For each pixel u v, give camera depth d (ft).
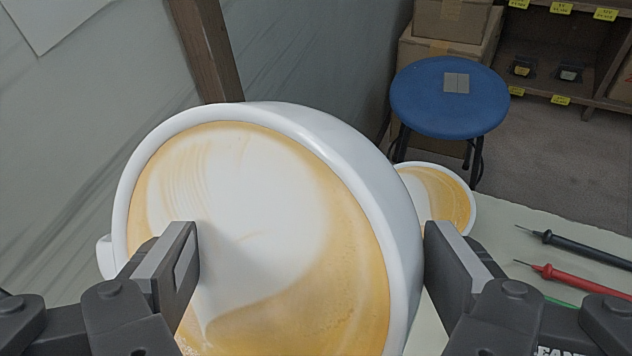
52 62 1.128
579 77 5.068
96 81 1.269
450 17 3.943
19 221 1.169
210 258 0.466
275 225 0.421
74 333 0.298
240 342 0.470
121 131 1.412
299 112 0.424
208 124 0.434
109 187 1.433
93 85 1.263
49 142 1.185
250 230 0.436
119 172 1.455
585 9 4.267
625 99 4.838
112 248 0.520
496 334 0.243
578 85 5.109
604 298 0.294
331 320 0.413
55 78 1.148
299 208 0.406
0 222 1.121
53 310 0.324
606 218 4.365
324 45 2.792
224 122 0.425
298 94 2.633
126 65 1.354
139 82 1.424
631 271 1.430
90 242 1.425
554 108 5.361
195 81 1.689
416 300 0.406
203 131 0.440
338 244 0.395
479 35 3.970
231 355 0.480
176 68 1.568
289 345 0.441
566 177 4.716
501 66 5.452
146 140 0.461
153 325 0.254
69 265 1.371
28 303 0.304
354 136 0.433
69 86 1.192
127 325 0.255
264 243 0.431
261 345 0.458
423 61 3.918
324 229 0.399
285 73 2.390
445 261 0.386
